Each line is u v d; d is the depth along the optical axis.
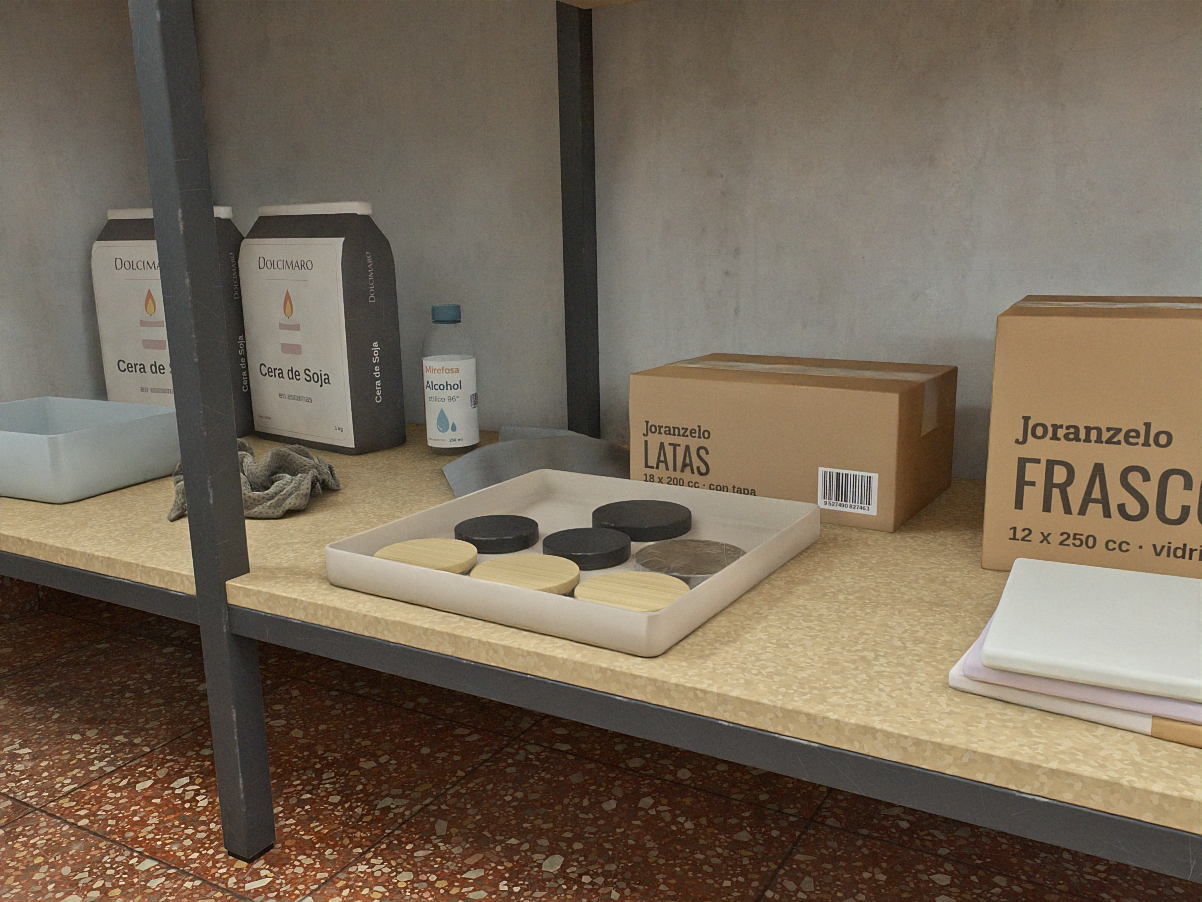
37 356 1.396
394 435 1.245
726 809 0.901
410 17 1.311
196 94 0.725
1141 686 0.517
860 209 1.078
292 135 1.450
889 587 0.745
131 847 0.865
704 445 0.953
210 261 0.747
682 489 0.919
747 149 1.126
